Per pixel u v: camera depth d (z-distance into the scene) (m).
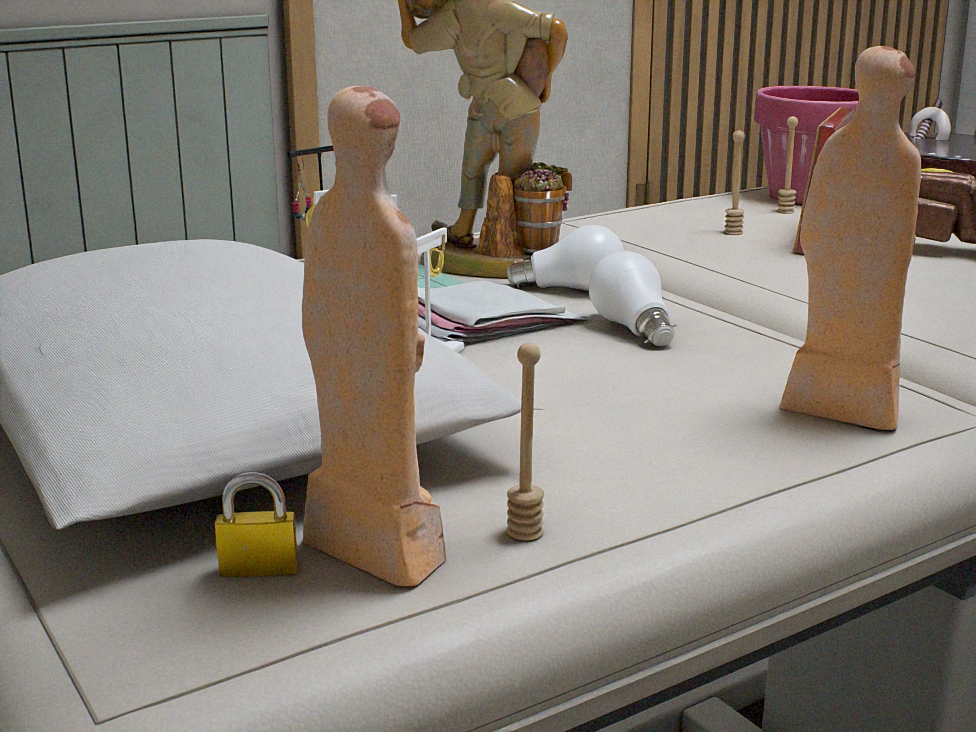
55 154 2.080
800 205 1.433
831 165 0.768
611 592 0.623
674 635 0.637
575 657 0.603
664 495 0.711
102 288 0.778
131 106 2.128
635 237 1.298
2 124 2.018
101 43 2.064
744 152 2.968
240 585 0.615
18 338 0.750
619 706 0.638
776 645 0.731
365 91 0.551
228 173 2.263
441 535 0.632
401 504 0.600
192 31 2.142
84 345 0.707
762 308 1.087
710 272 1.172
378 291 0.568
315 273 0.594
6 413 0.702
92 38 2.054
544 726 0.604
